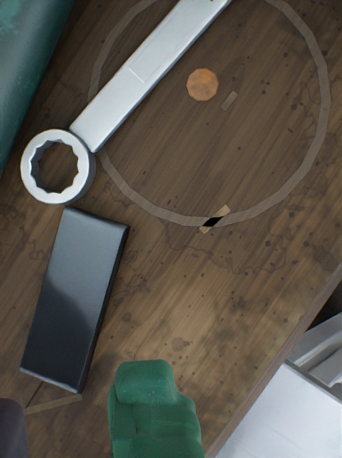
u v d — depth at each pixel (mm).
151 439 246
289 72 399
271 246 402
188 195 412
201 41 409
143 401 268
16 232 434
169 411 265
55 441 430
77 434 427
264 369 404
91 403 425
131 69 412
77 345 419
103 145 421
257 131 403
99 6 422
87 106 418
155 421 258
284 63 400
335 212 395
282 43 400
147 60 410
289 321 400
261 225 403
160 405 268
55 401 429
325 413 585
